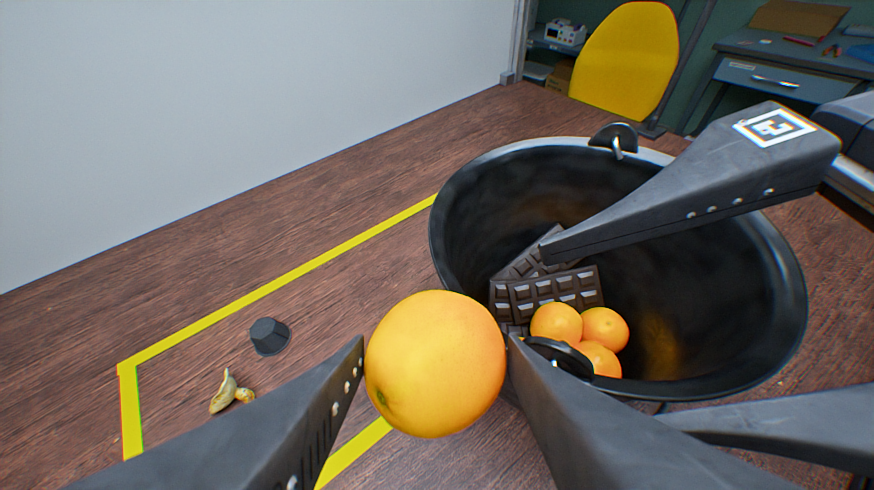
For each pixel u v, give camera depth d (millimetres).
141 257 677
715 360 245
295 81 738
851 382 425
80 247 669
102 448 435
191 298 595
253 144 760
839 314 489
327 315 550
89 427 454
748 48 1432
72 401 481
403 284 583
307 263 633
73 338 555
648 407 422
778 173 128
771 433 85
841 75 1272
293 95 753
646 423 75
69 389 494
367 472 396
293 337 527
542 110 989
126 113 595
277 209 753
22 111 518
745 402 91
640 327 410
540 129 914
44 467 424
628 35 1312
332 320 543
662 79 1342
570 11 2459
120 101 581
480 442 409
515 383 132
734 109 1982
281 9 647
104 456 428
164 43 573
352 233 682
